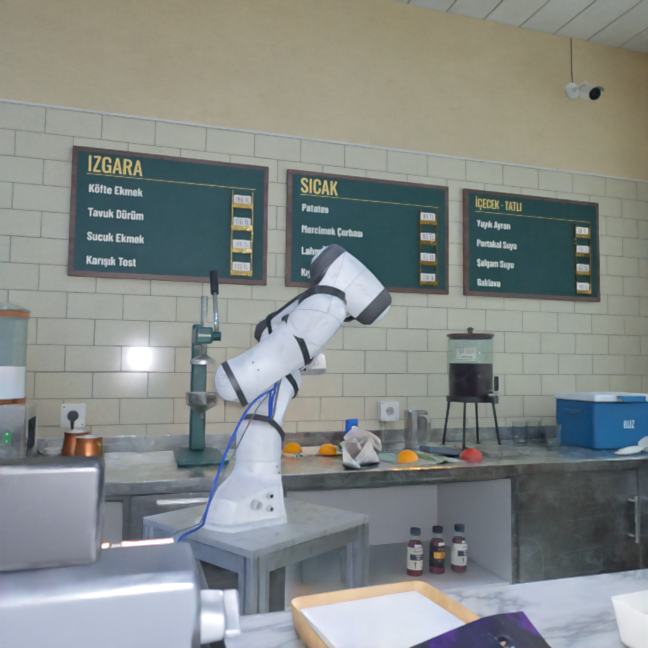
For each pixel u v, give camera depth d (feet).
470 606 2.623
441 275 8.961
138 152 7.756
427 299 8.953
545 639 2.313
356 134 8.764
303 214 8.371
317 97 8.616
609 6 9.152
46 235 7.432
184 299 7.886
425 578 7.061
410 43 9.120
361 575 4.815
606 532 7.298
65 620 1.131
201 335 6.873
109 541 7.347
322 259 4.606
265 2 8.466
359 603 2.423
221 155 8.147
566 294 9.613
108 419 7.520
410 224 8.857
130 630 1.164
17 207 7.352
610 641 2.302
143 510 5.728
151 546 1.382
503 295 9.263
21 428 6.220
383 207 8.743
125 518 5.734
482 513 7.557
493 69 9.540
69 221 7.521
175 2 8.085
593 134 10.056
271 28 8.470
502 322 9.310
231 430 7.967
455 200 9.191
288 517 4.824
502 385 9.244
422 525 8.599
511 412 9.263
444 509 8.480
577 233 9.703
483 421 9.108
